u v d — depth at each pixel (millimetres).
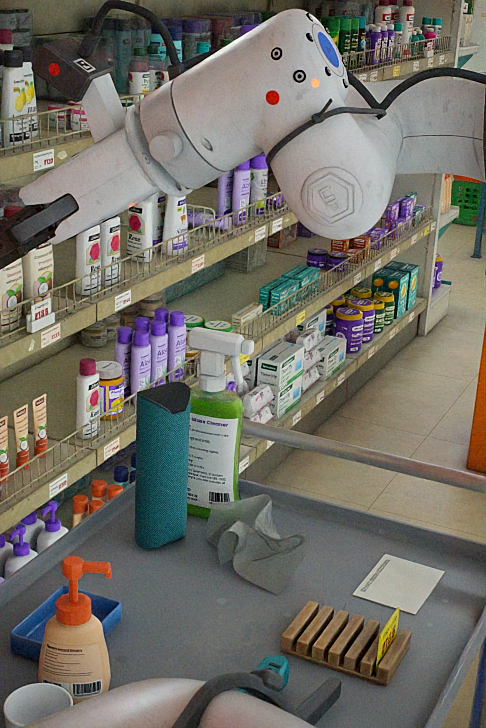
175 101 750
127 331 2638
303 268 3590
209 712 248
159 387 1356
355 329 4055
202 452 1449
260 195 3075
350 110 724
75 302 2271
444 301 5074
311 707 1077
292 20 715
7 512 2160
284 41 709
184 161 760
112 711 261
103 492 2648
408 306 4607
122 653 1194
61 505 2910
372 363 4329
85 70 776
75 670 1087
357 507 3354
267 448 3380
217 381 1418
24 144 2005
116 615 1232
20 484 2267
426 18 4318
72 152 2119
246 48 725
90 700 272
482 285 5641
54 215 786
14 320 2132
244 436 3347
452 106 795
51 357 2948
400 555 1414
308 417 3766
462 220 6865
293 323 3371
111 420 2506
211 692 253
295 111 719
